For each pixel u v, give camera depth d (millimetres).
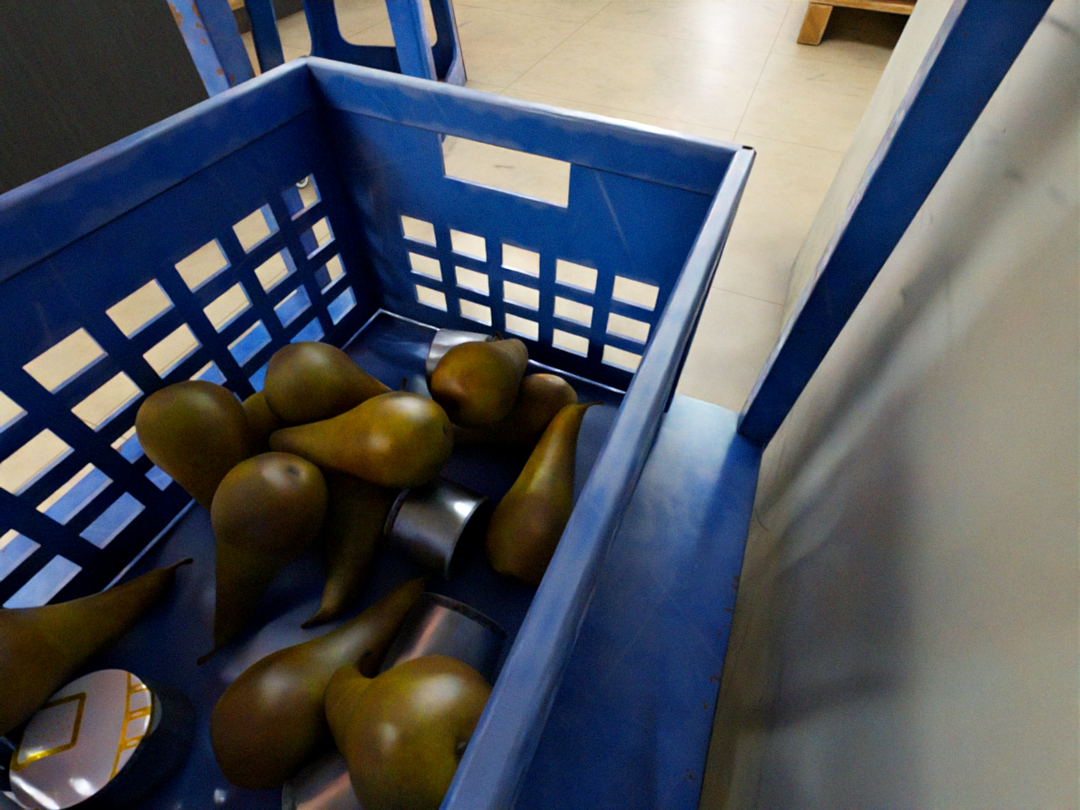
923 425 249
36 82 633
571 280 846
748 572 480
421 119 350
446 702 192
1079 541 142
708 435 457
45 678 257
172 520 396
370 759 183
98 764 250
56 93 652
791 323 369
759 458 443
